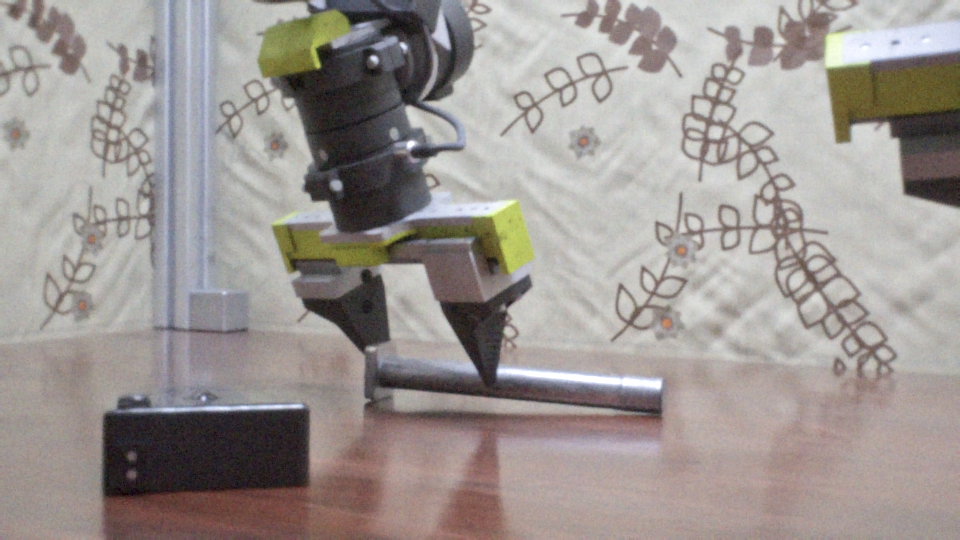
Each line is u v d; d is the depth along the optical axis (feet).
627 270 3.327
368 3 2.356
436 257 2.211
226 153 3.885
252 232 3.850
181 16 3.784
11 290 3.371
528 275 2.258
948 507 1.611
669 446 2.009
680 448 1.993
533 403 2.442
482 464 1.845
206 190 3.866
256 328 3.852
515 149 3.459
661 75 3.273
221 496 1.617
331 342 3.519
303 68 2.164
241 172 3.862
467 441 2.028
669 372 2.952
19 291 3.395
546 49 3.412
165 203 3.829
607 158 3.344
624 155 3.323
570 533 1.454
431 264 2.228
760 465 1.866
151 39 3.821
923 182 1.483
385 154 2.230
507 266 2.152
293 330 3.793
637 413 2.337
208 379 2.722
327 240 2.337
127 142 3.742
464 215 2.179
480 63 3.500
